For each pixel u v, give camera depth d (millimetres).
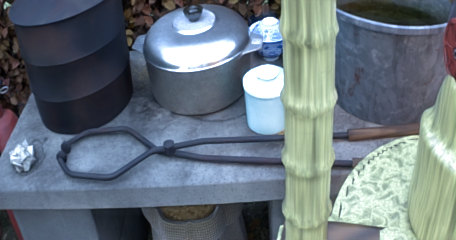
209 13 1136
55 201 986
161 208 1194
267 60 1262
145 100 1180
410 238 486
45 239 1096
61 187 974
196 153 995
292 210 456
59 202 987
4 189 981
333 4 358
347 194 561
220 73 1060
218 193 963
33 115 1182
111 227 1187
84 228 1070
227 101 1109
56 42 977
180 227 1141
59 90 1037
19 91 1759
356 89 1012
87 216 1051
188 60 1036
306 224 453
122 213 1296
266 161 961
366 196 551
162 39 1081
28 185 985
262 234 1553
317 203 444
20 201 990
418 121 1019
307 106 391
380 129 988
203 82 1057
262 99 998
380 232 502
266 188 956
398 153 601
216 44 1051
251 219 1605
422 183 459
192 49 1043
